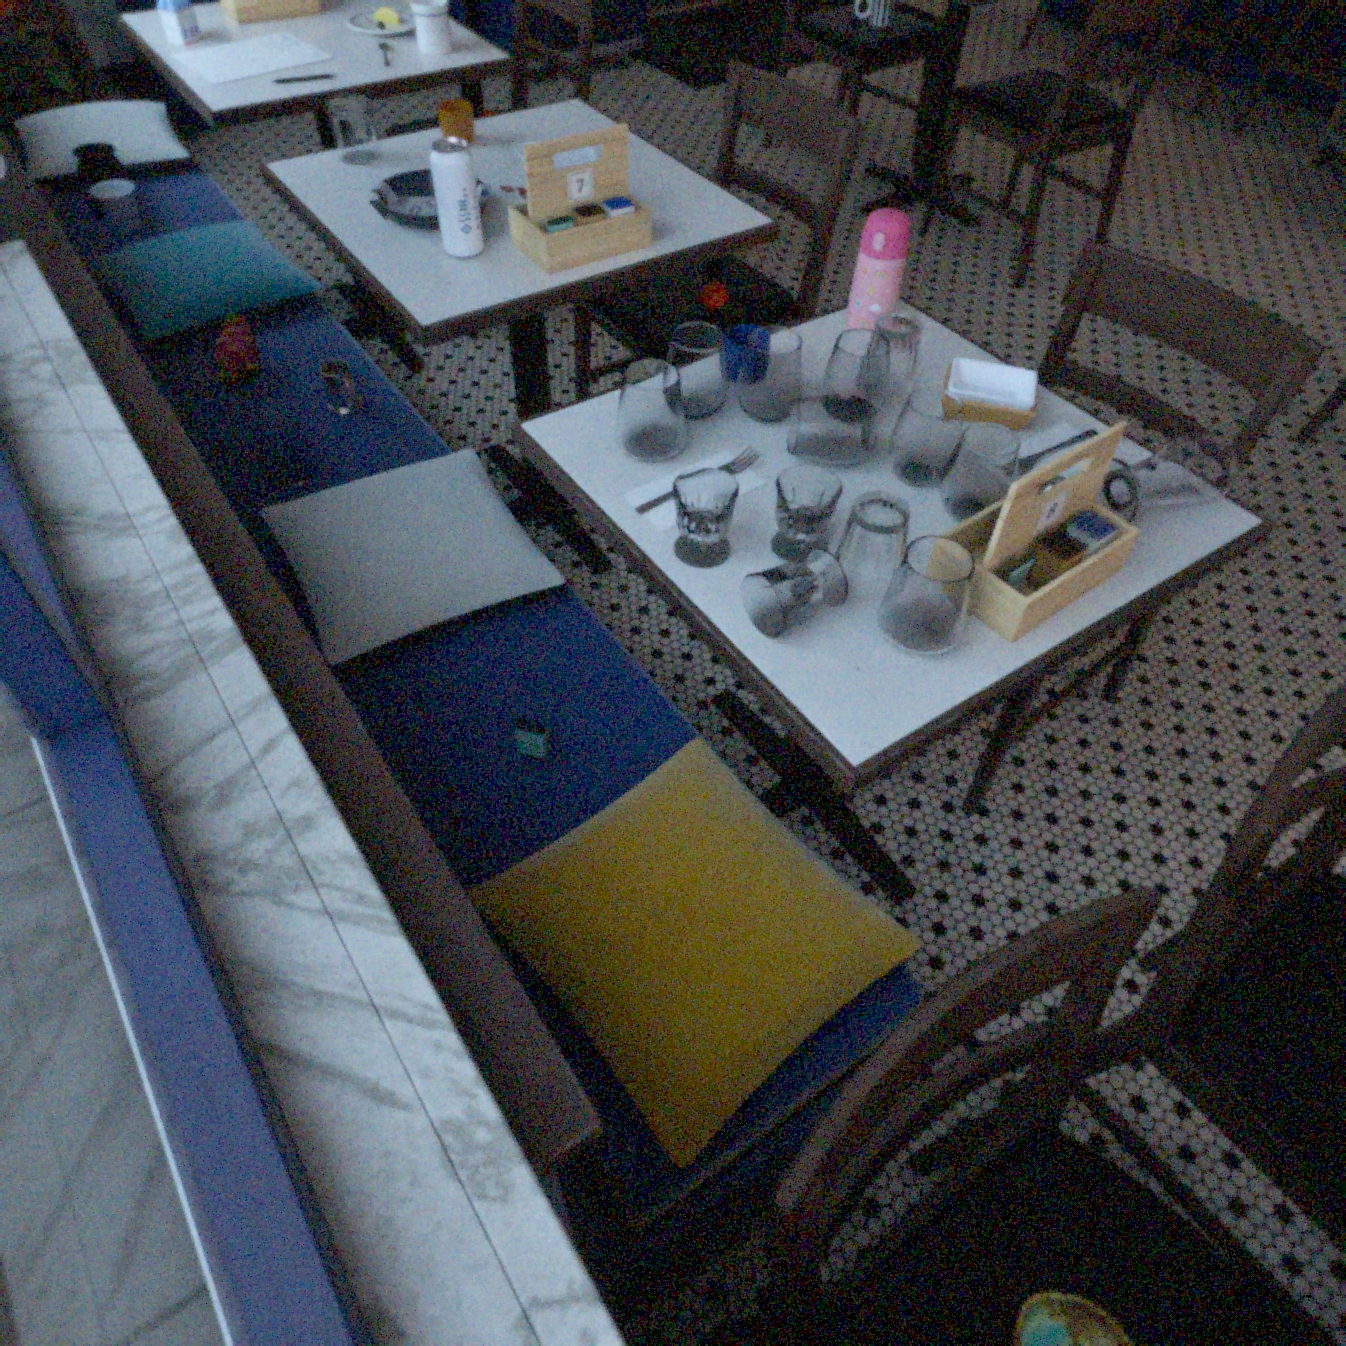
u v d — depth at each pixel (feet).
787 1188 2.118
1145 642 6.909
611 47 13.920
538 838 3.953
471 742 4.264
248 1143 1.559
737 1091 3.145
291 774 2.218
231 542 2.977
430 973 2.091
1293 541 7.684
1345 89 12.026
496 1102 1.772
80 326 3.760
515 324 6.370
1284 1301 3.719
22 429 3.041
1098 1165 3.258
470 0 13.511
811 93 6.535
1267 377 4.776
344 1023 1.847
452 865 3.861
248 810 2.152
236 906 2.000
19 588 1.827
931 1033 2.380
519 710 4.391
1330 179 12.340
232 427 5.737
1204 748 6.295
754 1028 3.208
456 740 4.269
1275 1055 3.506
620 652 4.644
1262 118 13.673
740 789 3.884
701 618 3.532
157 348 6.269
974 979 2.444
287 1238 1.474
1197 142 13.053
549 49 8.815
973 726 6.360
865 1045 3.482
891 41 10.899
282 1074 1.783
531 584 4.685
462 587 4.570
